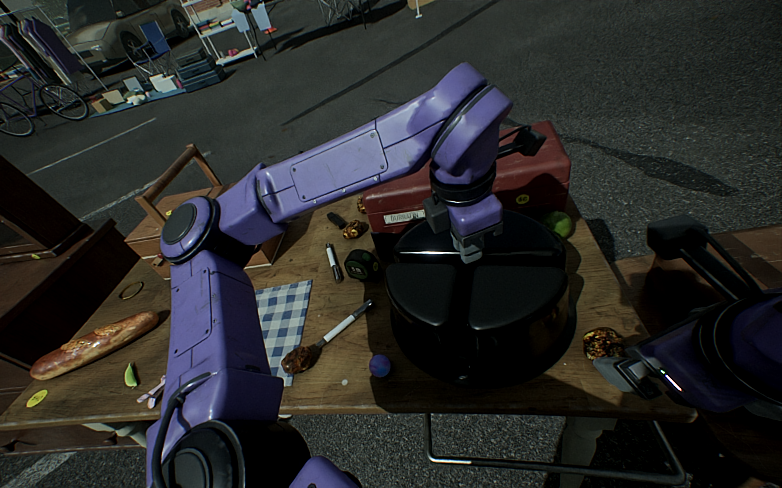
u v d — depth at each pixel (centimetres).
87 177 451.5
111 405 71.6
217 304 35.7
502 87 294.9
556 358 52.0
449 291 50.8
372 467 119.2
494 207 37.4
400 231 76.1
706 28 256.7
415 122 31.9
